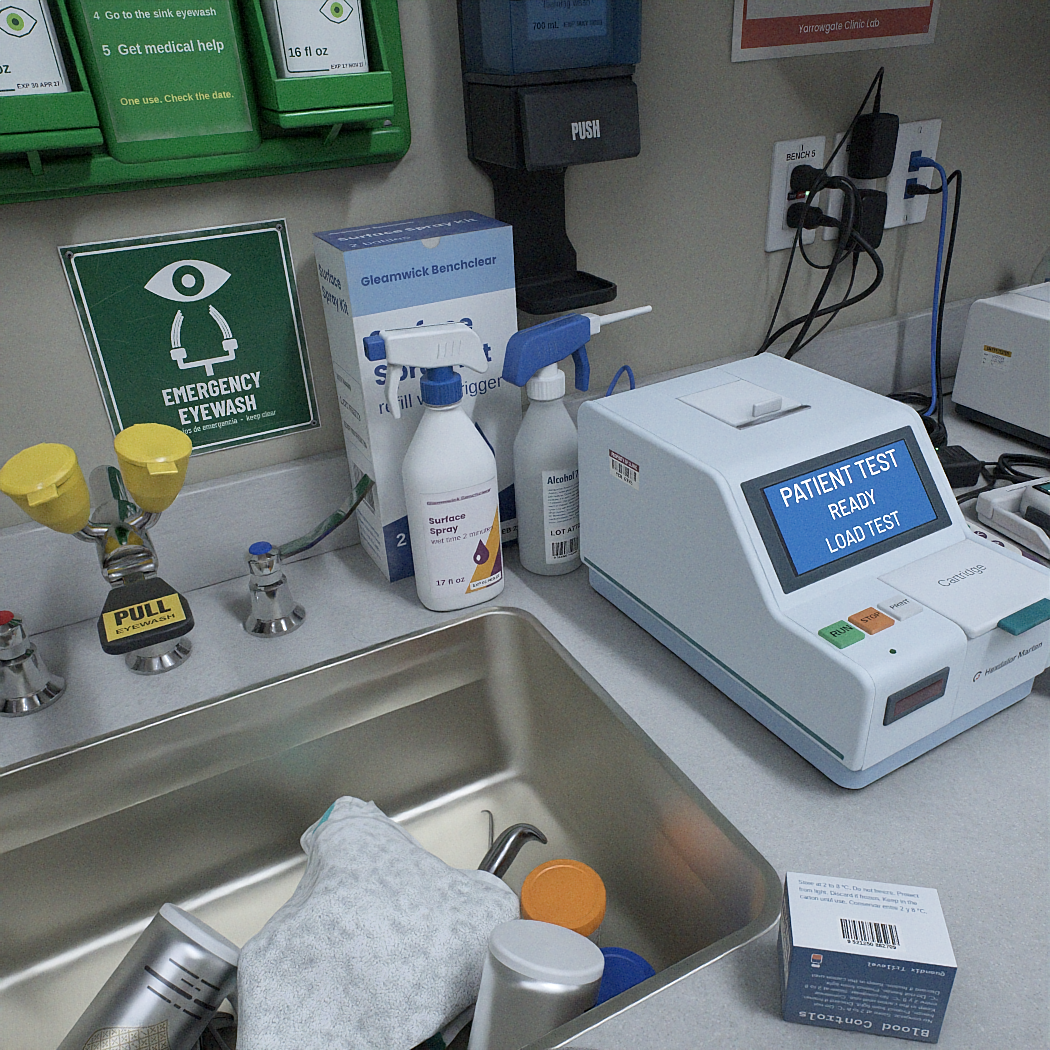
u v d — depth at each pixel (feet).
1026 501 2.888
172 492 1.885
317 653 2.565
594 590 2.773
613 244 3.134
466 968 2.124
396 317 2.509
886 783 2.048
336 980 2.073
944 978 1.465
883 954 1.472
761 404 2.296
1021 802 1.986
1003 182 3.871
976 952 1.687
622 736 2.269
